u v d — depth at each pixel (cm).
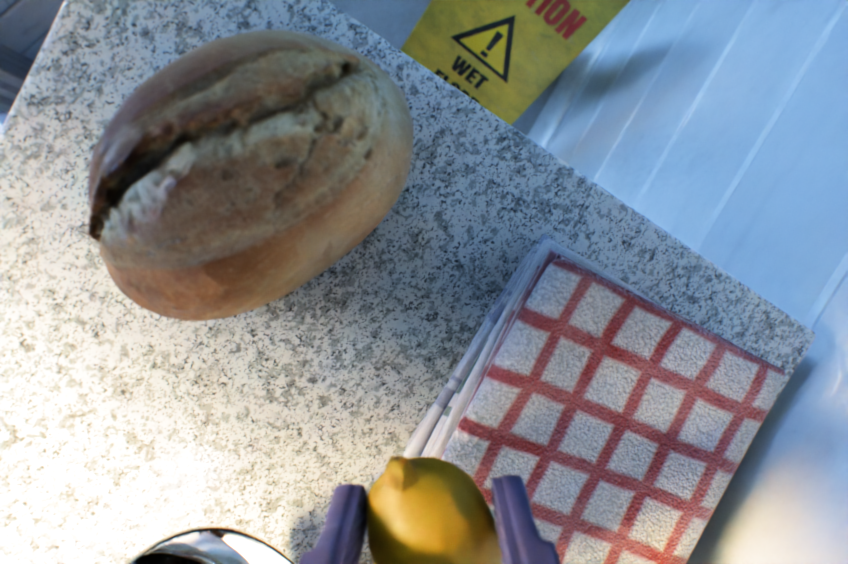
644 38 83.2
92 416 23.4
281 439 25.1
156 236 15.8
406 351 25.5
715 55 60.0
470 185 24.5
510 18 73.9
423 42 88.5
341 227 17.2
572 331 22.0
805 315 33.3
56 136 21.1
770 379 24.2
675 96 63.9
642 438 24.0
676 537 24.9
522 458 22.9
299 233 16.2
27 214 21.5
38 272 21.9
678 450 24.4
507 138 24.4
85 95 21.1
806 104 42.7
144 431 23.9
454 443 22.0
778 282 36.5
